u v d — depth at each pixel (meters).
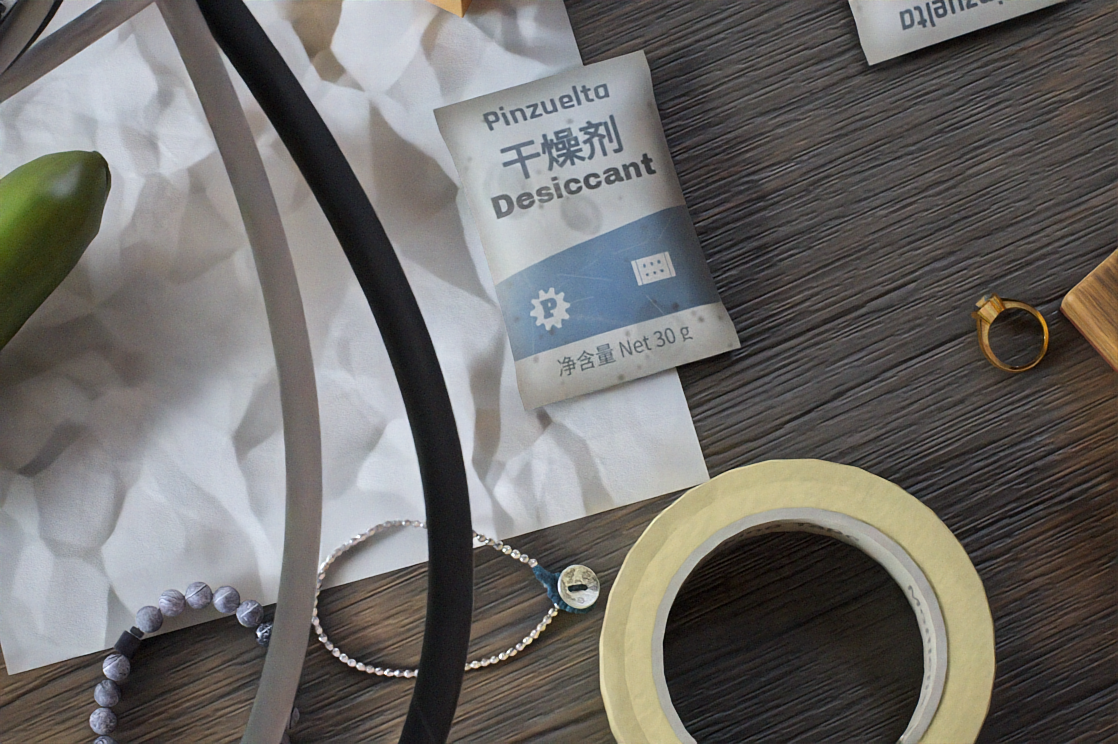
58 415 0.729
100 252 0.740
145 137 0.747
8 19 0.368
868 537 0.699
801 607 0.718
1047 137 0.749
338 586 0.719
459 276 0.738
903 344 0.735
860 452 0.728
